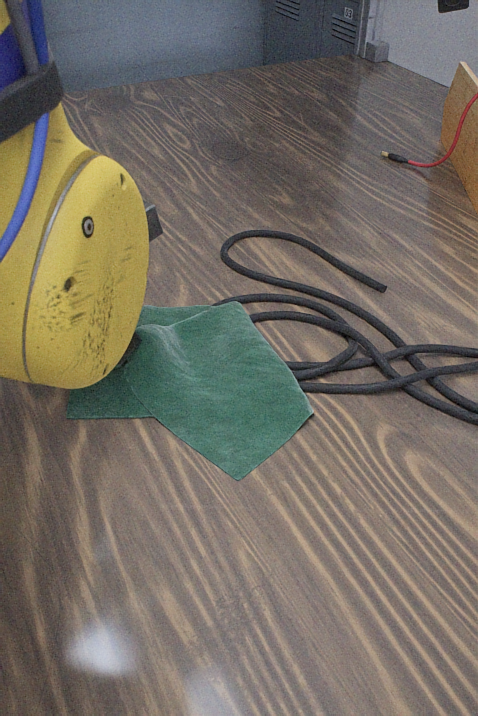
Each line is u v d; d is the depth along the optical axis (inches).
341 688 15.84
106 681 15.90
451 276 30.21
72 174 9.42
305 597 17.71
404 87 51.49
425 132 44.09
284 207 35.31
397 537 19.22
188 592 17.78
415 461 21.50
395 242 32.56
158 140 42.38
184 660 16.33
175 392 23.35
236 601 17.59
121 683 15.87
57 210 9.10
